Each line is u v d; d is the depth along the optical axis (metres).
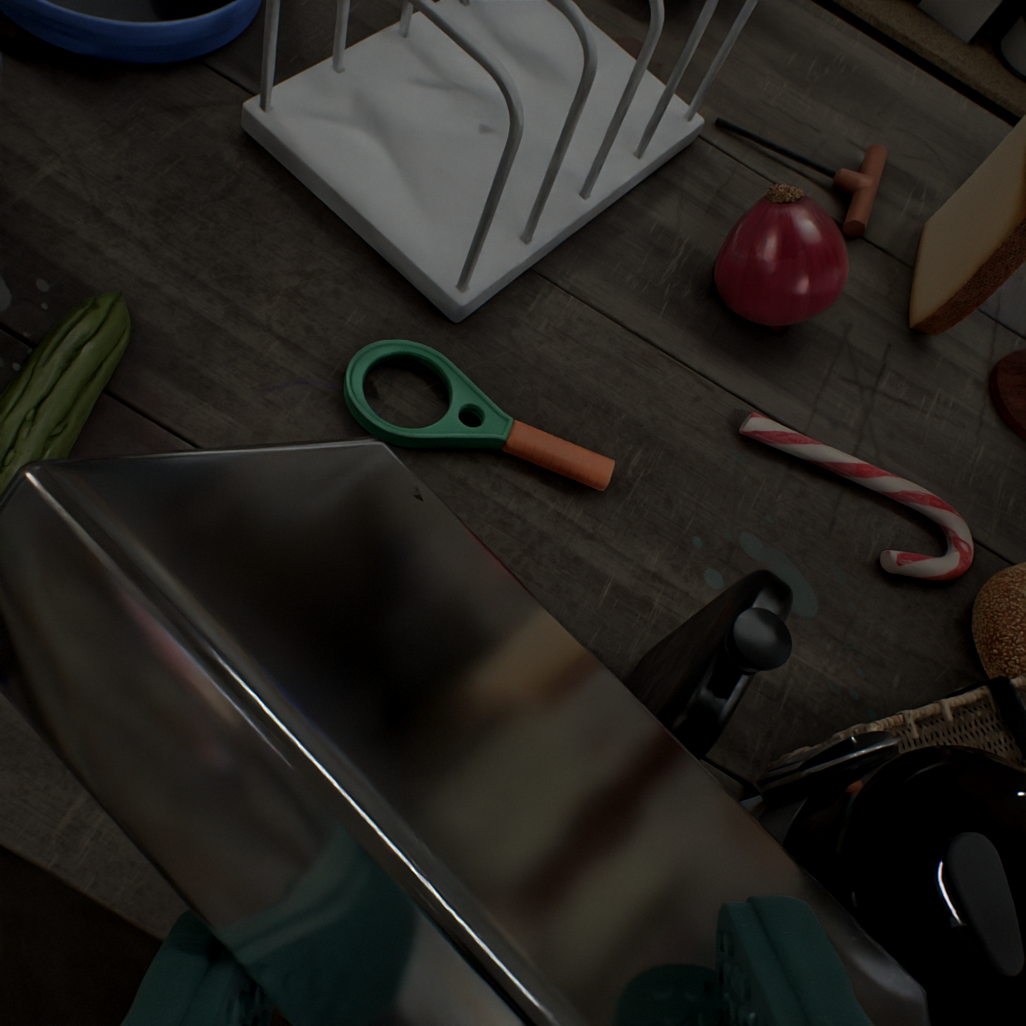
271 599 0.123
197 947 0.115
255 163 0.570
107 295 0.475
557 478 0.536
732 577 0.539
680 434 0.571
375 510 0.166
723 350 0.607
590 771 0.148
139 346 0.501
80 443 0.472
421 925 0.103
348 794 0.106
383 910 0.105
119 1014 1.025
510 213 0.580
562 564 0.514
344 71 0.591
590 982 0.110
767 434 0.571
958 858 0.214
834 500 0.580
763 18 0.760
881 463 0.602
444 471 0.518
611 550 0.526
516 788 0.130
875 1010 0.155
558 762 0.143
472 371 0.550
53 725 0.115
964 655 0.558
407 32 0.617
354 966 0.106
